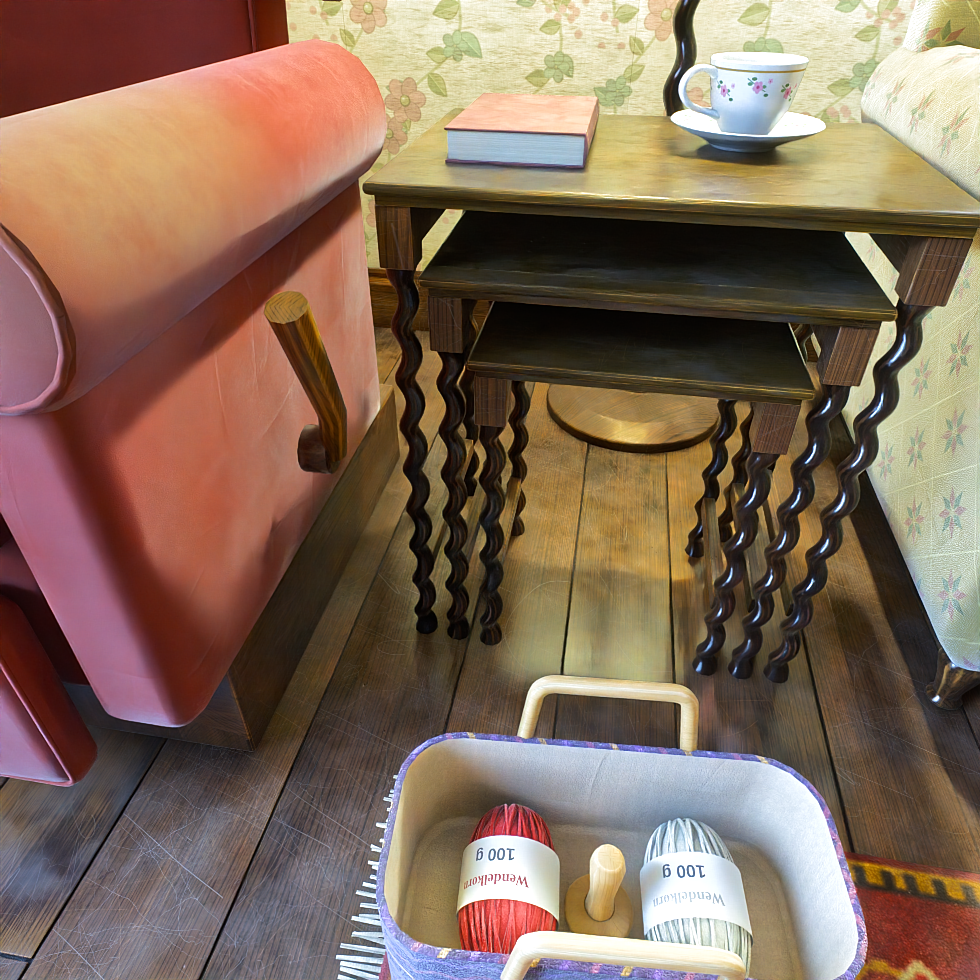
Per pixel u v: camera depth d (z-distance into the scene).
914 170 0.621
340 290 0.833
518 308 0.753
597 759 0.606
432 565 0.856
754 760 0.589
